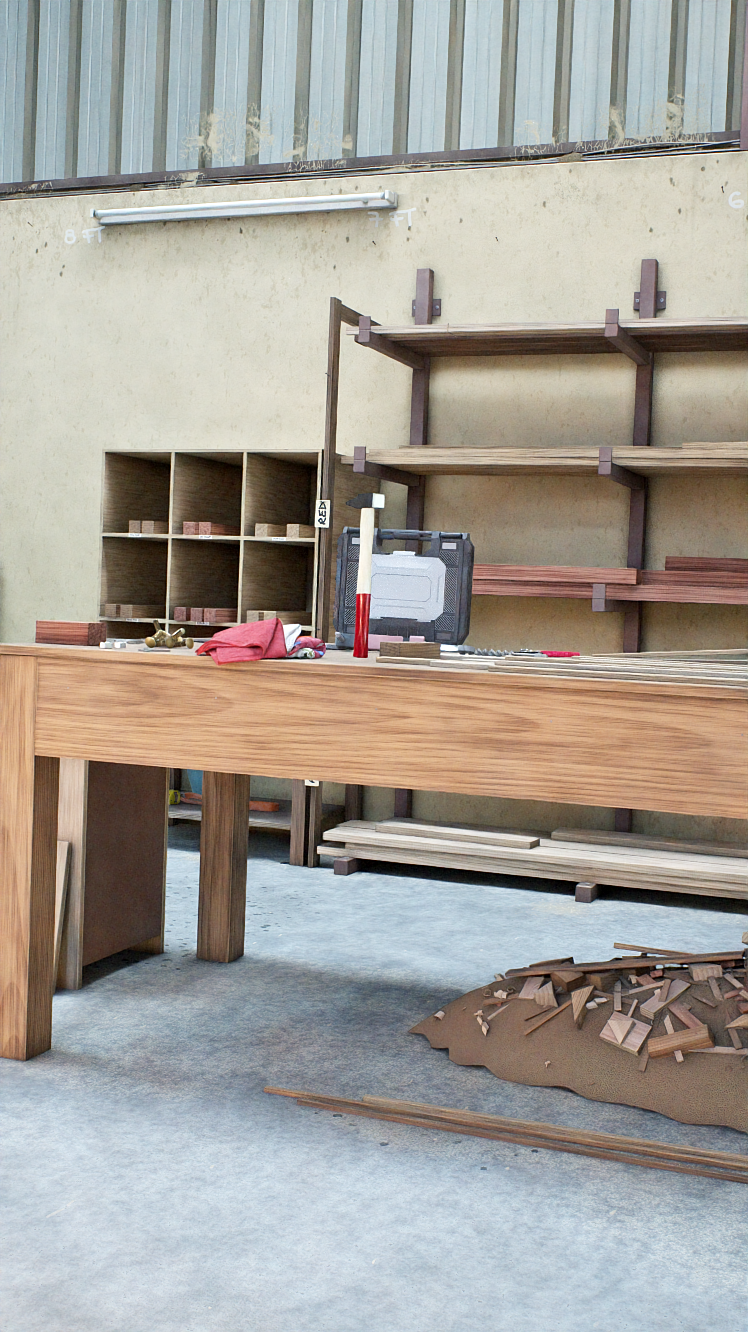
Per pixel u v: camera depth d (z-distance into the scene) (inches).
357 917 164.92
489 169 204.91
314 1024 123.27
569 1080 108.58
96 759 107.58
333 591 197.40
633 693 93.50
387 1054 115.99
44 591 232.41
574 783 95.01
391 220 210.17
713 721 91.77
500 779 96.76
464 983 138.42
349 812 212.04
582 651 202.14
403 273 209.80
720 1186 92.03
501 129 208.78
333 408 191.47
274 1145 95.91
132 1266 77.95
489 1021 115.72
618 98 203.33
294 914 165.14
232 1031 120.37
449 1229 84.18
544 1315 74.42
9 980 110.79
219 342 220.38
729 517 194.65
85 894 131.11
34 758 109.53
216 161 224.12
